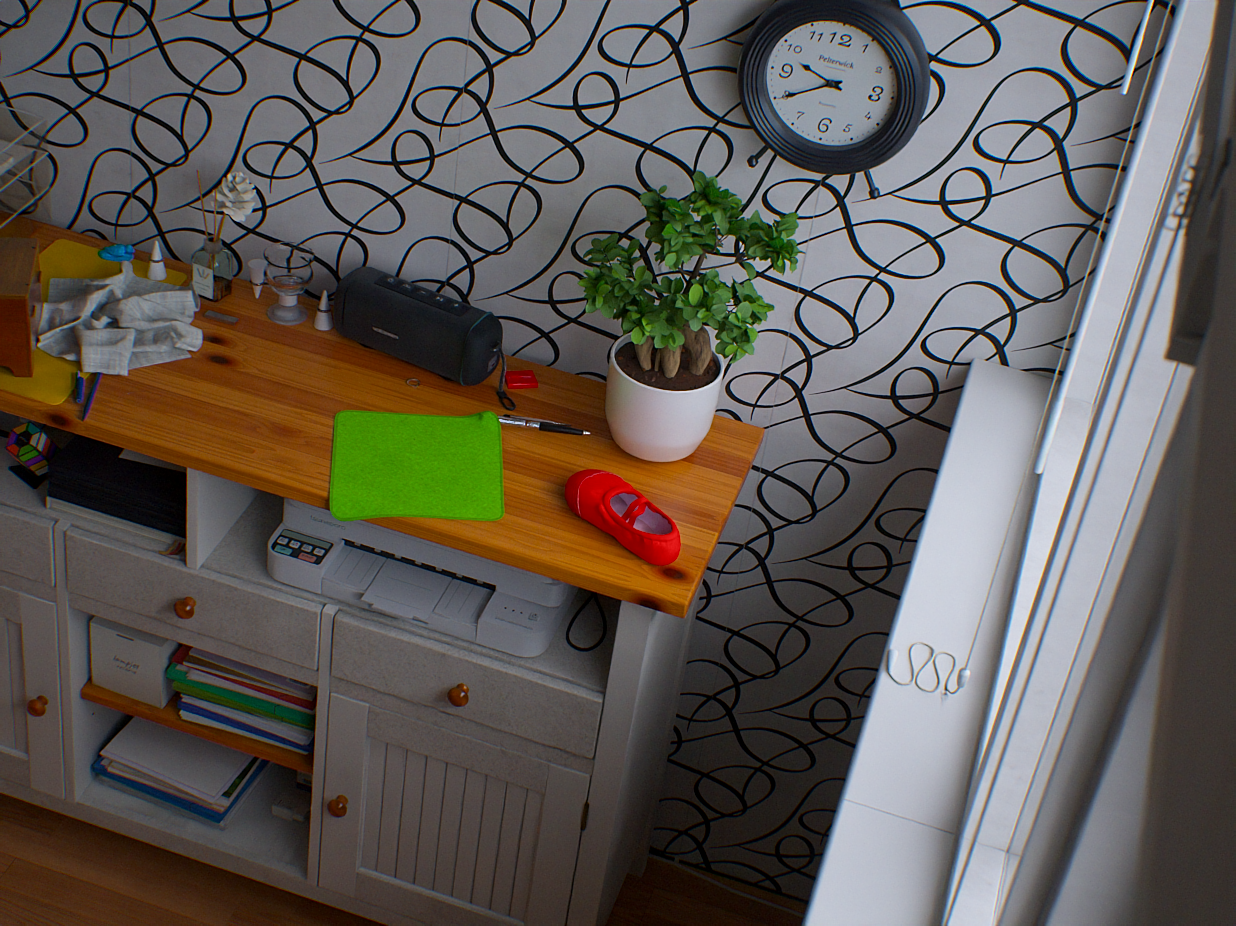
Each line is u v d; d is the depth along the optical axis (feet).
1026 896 3.241
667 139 9.042
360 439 9.078
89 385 9.151
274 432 9.043
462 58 9.141
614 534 8.671
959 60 8.428
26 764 10.463
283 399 9.261
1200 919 1.327
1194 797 1.492
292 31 9.337
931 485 9.601
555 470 9.086
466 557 9.156
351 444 9.038
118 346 9.287
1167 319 5.295
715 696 10.732
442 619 9.116
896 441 9.529
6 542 9.595
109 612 9.662
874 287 9.124
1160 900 1.514
